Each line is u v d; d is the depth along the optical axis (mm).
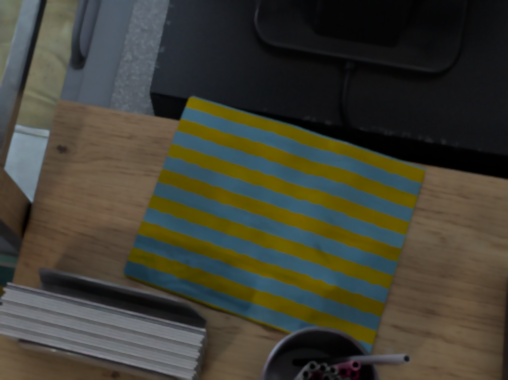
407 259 788
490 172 990
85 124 820
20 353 771
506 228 794
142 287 784
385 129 943
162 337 684
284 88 955
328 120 946
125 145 815
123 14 1119
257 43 967
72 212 800
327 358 692
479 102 949
